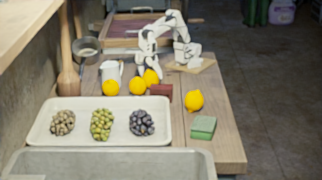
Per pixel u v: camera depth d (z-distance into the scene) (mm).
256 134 2951
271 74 3850
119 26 2382
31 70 1512
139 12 3334
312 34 4790
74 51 1973
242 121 3121
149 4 2787
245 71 3938
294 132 2948
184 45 1775
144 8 2503
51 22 1785
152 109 1525
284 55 4251
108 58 2014
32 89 1522
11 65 1312
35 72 1559
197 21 2962
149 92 1567
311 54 4243
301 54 4255
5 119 1259
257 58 4212
